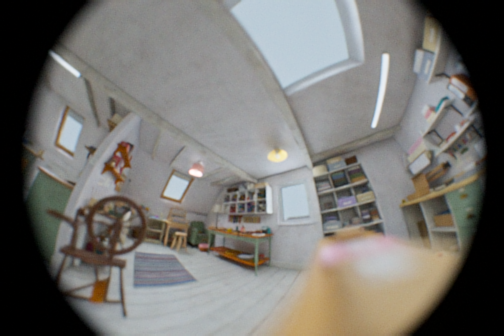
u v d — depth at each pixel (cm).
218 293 73.8
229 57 71.6
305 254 147.6
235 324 34.0
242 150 194.9
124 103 77.2
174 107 112.8
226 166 219.9
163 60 61.8
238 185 348.3
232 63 76.7
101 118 92.0
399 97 62.8
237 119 136.2
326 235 139.8
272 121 137.6
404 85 47.4
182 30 43.7
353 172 140.1
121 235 92.6
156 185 235.2
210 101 111.7
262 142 174.9
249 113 127.9
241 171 257.2
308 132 149.7
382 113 93.1
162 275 74.8
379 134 120.7
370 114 101.4
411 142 76.8
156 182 233.5
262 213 236.3
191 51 61.8
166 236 196.4
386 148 127.1
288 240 180.1
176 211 291.0
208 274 114.7
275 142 173.7
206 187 344.7
